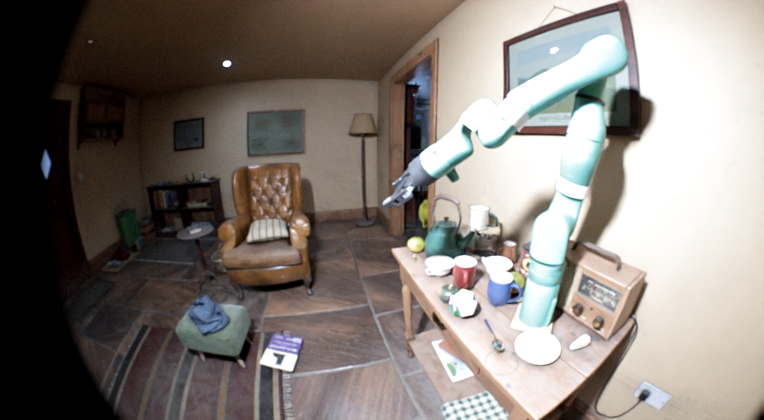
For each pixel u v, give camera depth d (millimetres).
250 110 2612
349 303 1616
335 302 1602
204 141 2320
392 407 793
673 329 377
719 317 245
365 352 1151
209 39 1113
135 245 1352
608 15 514
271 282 1395
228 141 2523
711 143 323
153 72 1088
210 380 561
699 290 332
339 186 3438
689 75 345
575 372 366
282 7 1080
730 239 268
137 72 872
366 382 931
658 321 433
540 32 775
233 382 637
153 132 1773
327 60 2294
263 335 1073
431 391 910
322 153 3238
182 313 916
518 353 442
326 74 2829
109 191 936
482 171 1265
